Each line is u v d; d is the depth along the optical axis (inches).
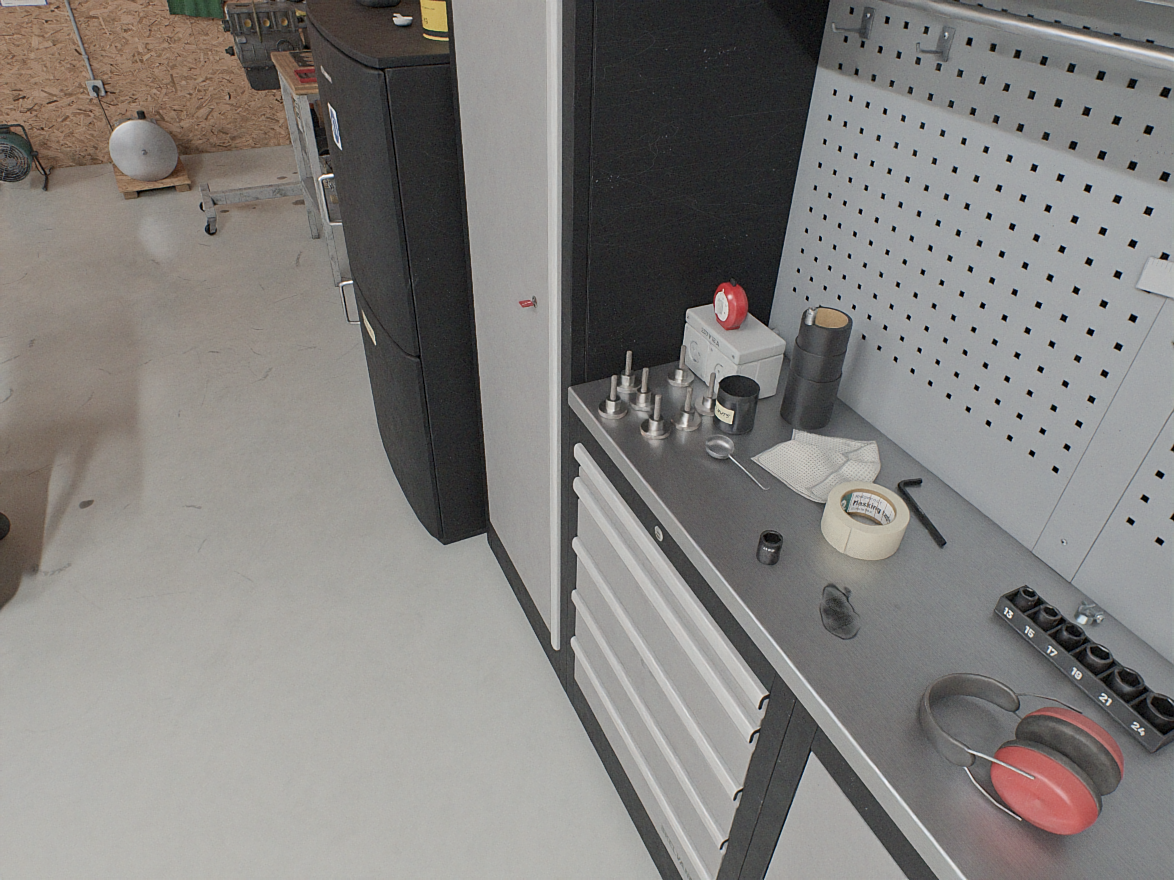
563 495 63.08
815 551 43.20
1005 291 41.10
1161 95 33.25
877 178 47.08
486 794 70.11
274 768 71.43
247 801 68.94
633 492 49.79
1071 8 34.59
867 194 48.12
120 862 64.58
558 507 64.77
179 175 183.63
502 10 49.61
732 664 42.18
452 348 78.52
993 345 42.60
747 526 44.62
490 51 53.28
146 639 82.25
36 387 117.95
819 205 52.21
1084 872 29.99
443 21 65.41
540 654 82.28
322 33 69.94
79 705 75.90
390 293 75.19
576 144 45.26
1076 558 41.15
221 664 80.09
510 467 76.08
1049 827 30.13
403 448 90.72
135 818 67.47
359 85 63.77
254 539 94.25
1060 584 41.81
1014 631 39.18
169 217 170.15
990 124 39.50
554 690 78.86
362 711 76.32
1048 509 42.02
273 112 205.56
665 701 53.85
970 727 34.81
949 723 34.93
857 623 39.28
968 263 42.74
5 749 72.09
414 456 87.56
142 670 79.24
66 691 77.07
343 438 110.38
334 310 139.60
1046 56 36.11
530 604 82.79
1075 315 37.95
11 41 174.76
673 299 54.97
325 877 64.15
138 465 104.41
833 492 44.18
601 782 71.33
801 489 47.17
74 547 92.32
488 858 65.73
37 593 86.68
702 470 48.47
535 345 60.10
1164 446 35.66
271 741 73.53
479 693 78.32
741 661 41.93
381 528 96.39
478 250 67.62
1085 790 29.44
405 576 90.31
